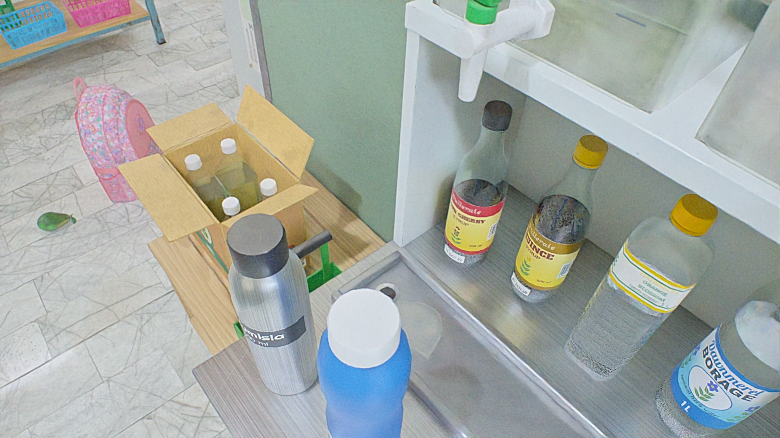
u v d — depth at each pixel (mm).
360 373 340
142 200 932
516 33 346
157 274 1692
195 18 3007
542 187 747
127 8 2629
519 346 602
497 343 587
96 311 1582
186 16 3024
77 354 1475
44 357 1463
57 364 1450
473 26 319
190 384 1429
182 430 1337
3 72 2553
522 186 780
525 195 785
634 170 610
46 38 2416
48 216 1757
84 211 1880
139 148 1809
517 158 759
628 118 338
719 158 312
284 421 531
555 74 374
